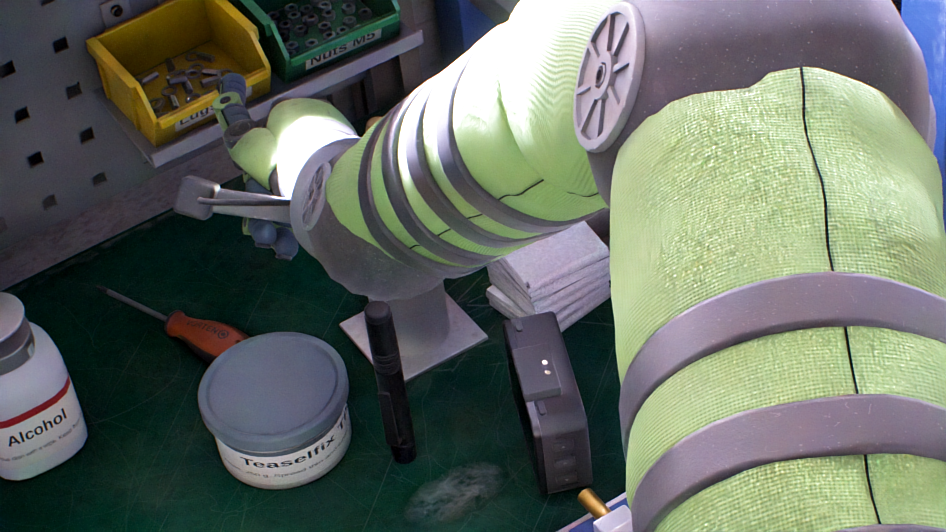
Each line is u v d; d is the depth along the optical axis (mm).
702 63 531
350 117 1484
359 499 1155
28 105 1249
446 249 798
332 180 881
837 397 466
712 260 497
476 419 1194
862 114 521
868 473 458
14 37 1213
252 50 1238
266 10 1306
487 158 711
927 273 504
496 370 1221
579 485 1142
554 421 1106
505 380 1215
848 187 504
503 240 770
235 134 1077
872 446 459
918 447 462
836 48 533
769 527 455
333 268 906
